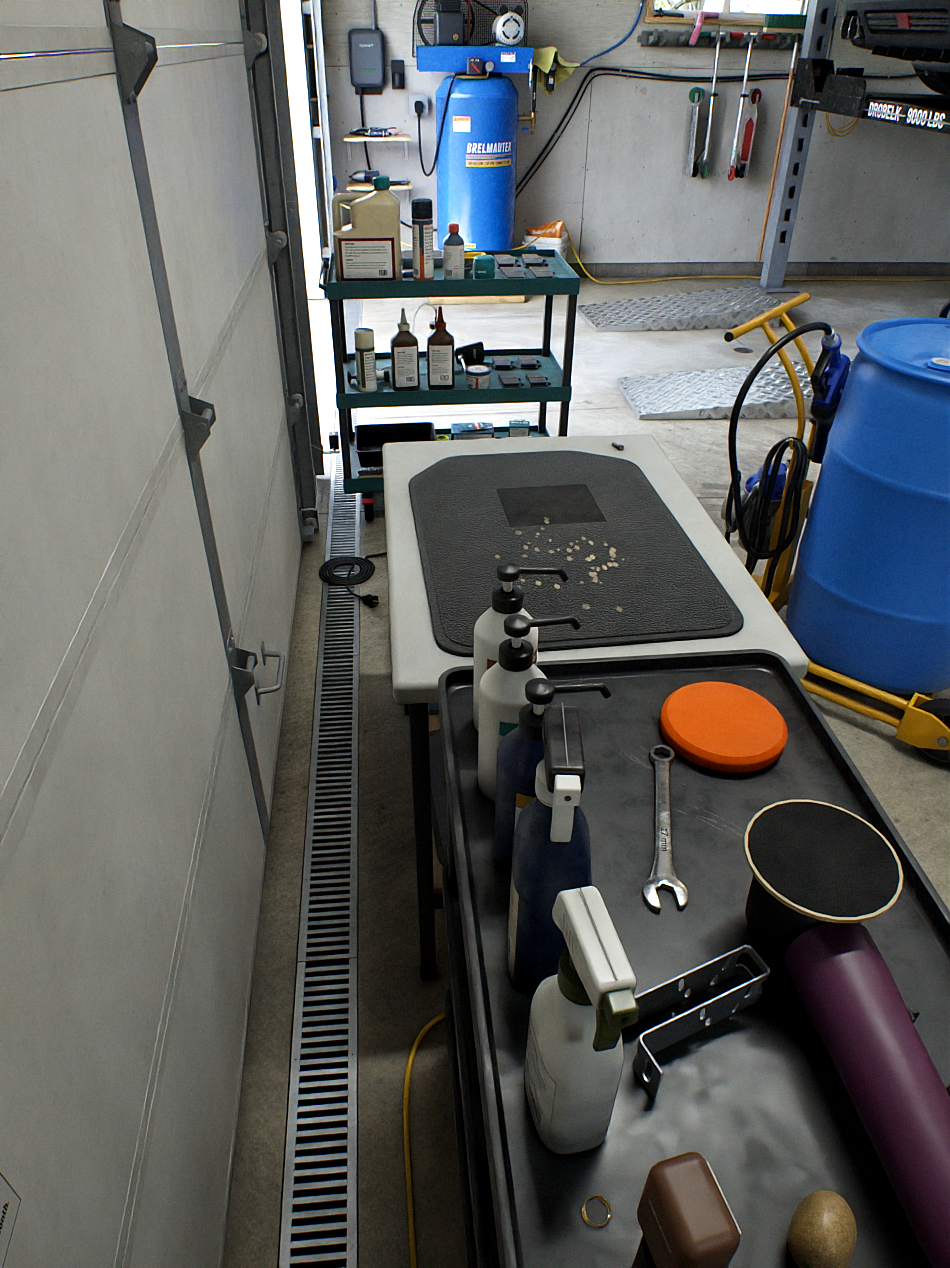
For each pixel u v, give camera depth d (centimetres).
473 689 94.9
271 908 174.0
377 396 279.8
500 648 79.6
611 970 47.1
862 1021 60.5
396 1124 139.3
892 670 211.4
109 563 91.9
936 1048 66.3
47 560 75.4
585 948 48.4
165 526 116.1
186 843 117.9
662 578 137.2
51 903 71.9
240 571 172.0
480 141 506.0
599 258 609.3
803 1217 53.3
